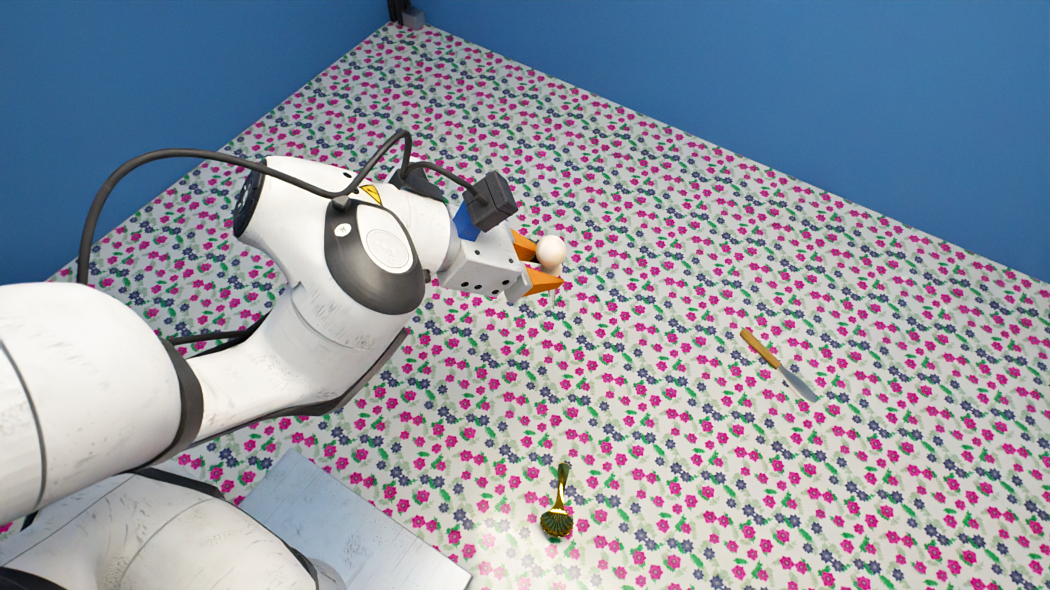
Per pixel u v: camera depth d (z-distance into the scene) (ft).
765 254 3.907
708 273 3.818
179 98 3.875
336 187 1.760
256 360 1.707
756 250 3.922
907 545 2.974
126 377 1.039
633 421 3.285
